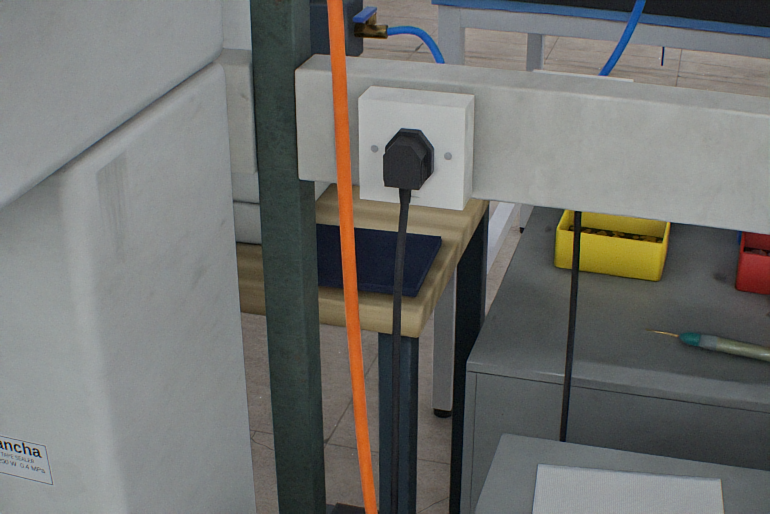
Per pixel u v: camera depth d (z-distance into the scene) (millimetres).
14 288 691
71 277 674
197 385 856
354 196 1408
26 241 672
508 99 896
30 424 741
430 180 910
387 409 1224
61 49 609
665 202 895
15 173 584
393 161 881
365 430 801
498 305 1282
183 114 772
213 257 855
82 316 687
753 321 1242
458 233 1310
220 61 963
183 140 778
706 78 4512
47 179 648
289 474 1144
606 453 929
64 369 709
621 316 1257
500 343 1208
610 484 891
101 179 675
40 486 766
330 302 1170
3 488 780
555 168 910
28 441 749
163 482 816
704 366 1160
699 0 1831
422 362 2588
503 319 1254
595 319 1251
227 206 869
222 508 936
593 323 1244
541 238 1437
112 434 732
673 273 1348
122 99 686
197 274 831
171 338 801
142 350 758
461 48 2034
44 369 714
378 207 1377
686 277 1339
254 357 2612
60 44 608
